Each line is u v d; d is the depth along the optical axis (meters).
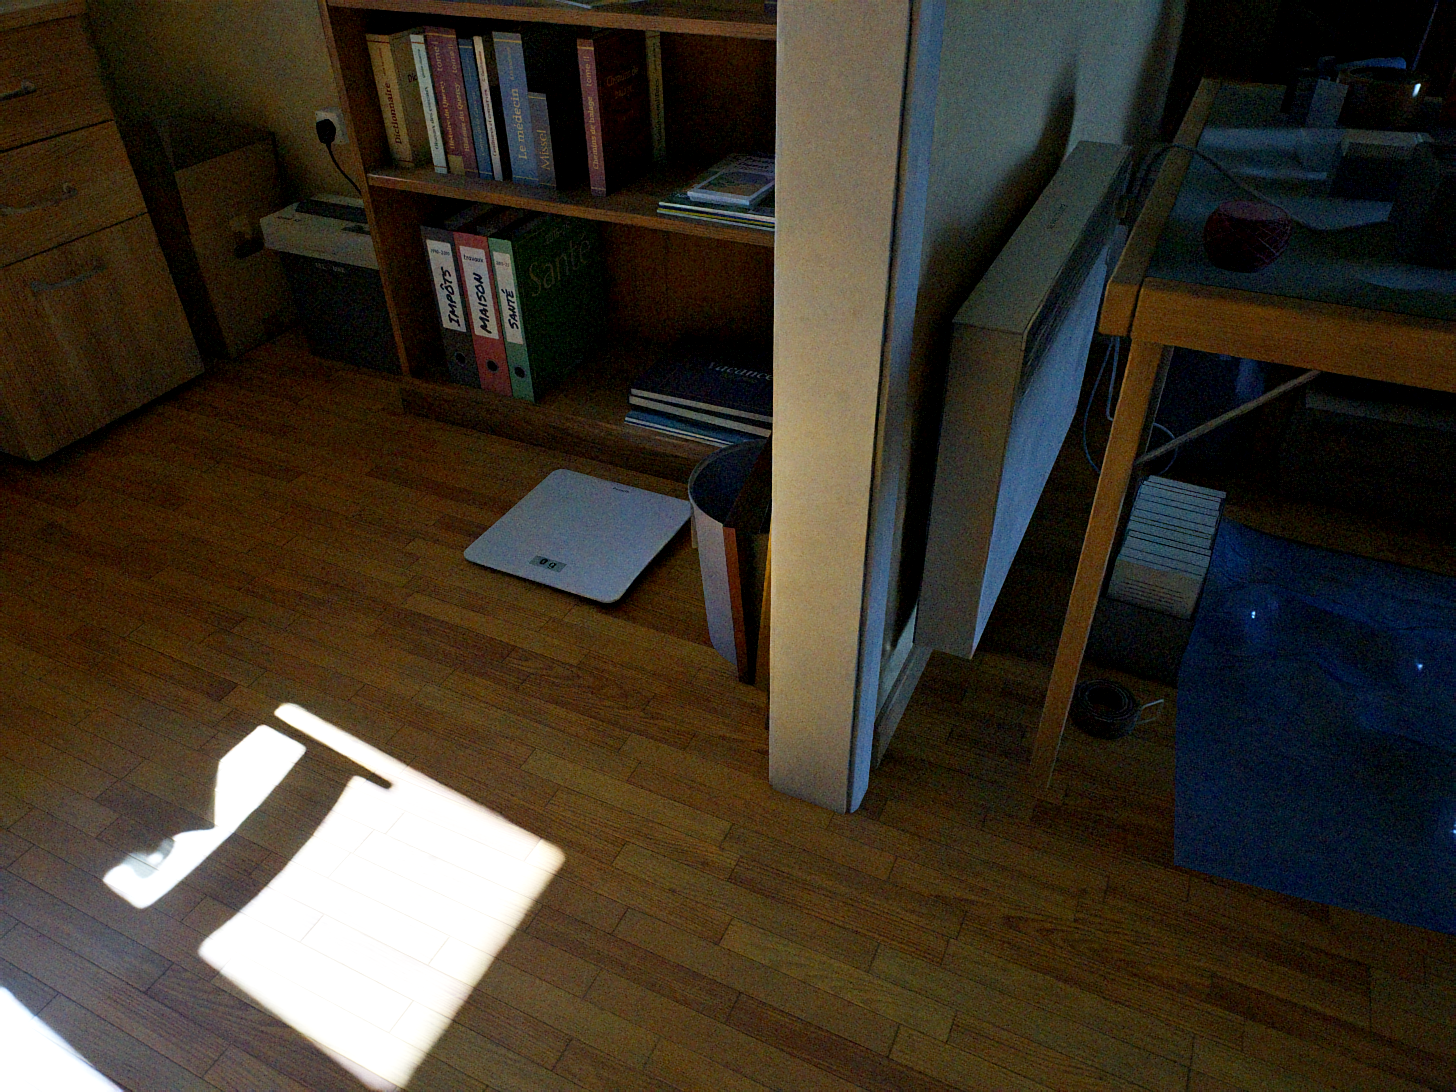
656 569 1.709
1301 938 1.152
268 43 2.242
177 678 1.524
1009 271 1.130
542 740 1.412
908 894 1.207
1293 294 0.875
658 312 2.148
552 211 1.718
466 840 1.281
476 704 1.469
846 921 1.181
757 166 1.727
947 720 1.426
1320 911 1.179
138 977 1.143
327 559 1.749
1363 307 0.852
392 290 1.983
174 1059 1.069
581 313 2.068
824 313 0.914
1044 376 1.223
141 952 1.168
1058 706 1.235
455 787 1.349
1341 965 1.126
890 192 0.826
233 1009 1.111
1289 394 2.134
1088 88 1.615
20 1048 1.081
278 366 2.330
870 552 1.051
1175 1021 1.079
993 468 1.110
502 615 1.623
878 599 1.102
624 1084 1.039
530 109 1.689
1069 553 1.721
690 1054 1.062
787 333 0.942
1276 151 1.192
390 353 2.245
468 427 2.087
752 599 1.413
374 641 1.581
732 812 1.307
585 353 2.120
